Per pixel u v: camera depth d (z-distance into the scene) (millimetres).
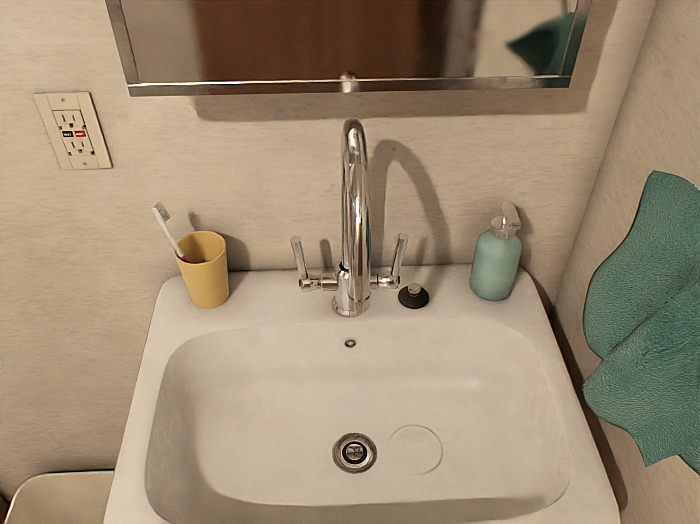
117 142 835
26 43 736
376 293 967
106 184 881
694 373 609
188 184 888
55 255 967
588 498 727
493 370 973
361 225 603
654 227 621
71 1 706
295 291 970
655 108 749
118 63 759
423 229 969
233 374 971
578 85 811
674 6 702
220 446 920
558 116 841
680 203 586
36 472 1414
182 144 842
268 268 1010
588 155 888
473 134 854
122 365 1163
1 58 747
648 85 763
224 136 837
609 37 768
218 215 929
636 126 795
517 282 986
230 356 951
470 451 919
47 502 1404
